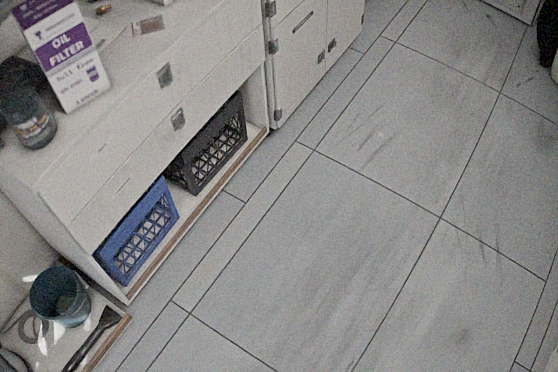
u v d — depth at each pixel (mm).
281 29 1564
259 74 1700
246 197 1963
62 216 1163
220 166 1906
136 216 1579
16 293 1791
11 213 1570
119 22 1247
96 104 1110
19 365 1633
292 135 2076
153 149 1353
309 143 2050
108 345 1714
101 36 1227
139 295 1825
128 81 1131
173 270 1856
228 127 1798
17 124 979
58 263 1906
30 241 1726
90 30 1246
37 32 888
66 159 1075
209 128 1685
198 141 1674
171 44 1176
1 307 1747
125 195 1353
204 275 1835
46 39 915
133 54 1175
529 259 1721
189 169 1726
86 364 1675
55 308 1816
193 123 1458
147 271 1730
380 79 2180
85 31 961
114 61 1172
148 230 1827
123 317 1739
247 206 1945
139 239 1824
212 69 1386
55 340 1764
